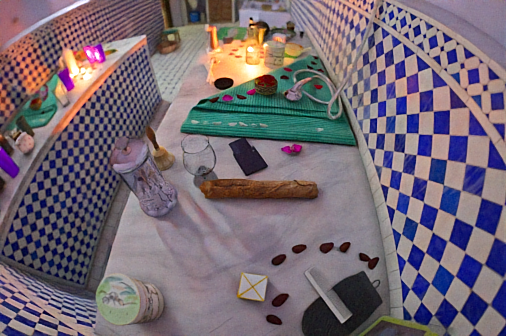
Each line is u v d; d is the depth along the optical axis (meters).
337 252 0.483
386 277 0.424
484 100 0.182
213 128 0.735
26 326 0.152
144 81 1.755
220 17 4.080
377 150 0.574
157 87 2.039
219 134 0.730
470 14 0.180
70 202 0.961
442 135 0.299
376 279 0.425
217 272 0.459
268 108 0.807
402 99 0.435
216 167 0.654
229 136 0.737
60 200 0.878
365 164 0.649
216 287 0.436
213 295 0.423
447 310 0.196
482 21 0.156
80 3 1.290
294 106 0.807
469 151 0.226
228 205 0.573
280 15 2.324
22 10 0.690
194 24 4.229
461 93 0.235
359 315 0.367
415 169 0.388
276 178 0.628
